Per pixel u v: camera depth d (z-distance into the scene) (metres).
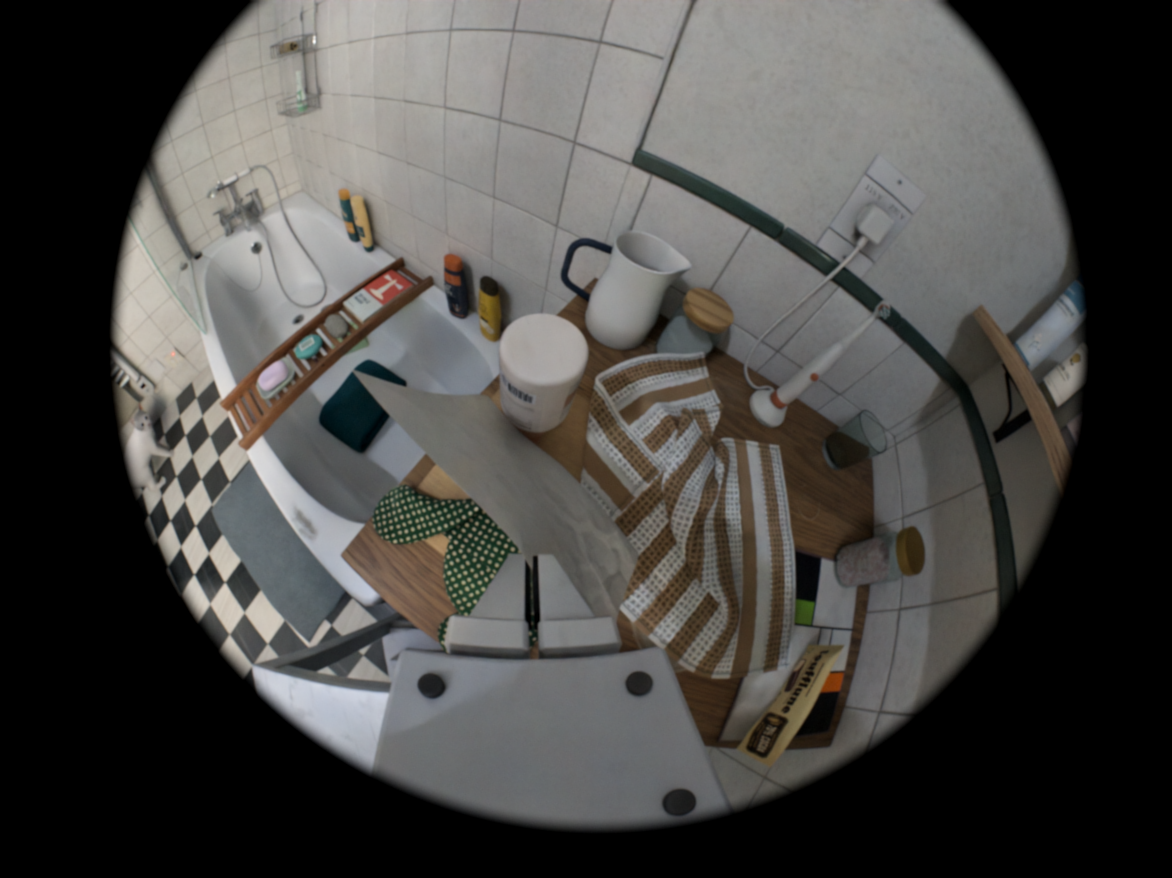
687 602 0.245
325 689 0.128
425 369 1.087
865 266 0.301
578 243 0.365
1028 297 0.158
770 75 0.232
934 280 0.255
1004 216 0.146
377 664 0.488
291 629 0.422
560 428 0.342
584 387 0.390
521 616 0.067
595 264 0.523
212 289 0.596
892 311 0.307
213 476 0.570
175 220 0.420
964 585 0.131
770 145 0.287
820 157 0.264
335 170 0.735
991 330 0.184
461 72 0.371
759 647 0.212
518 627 0.061
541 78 0.341
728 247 0.392
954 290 0.241
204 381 0.744
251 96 0.482
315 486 0.484
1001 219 0.151
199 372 0.743
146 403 0.420
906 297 0.292
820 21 0.160
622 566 0.217
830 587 0.267
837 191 0.276
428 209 0.636
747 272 0.400
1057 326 0.097
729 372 0.476
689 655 0.206
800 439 0.424
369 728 0.117
